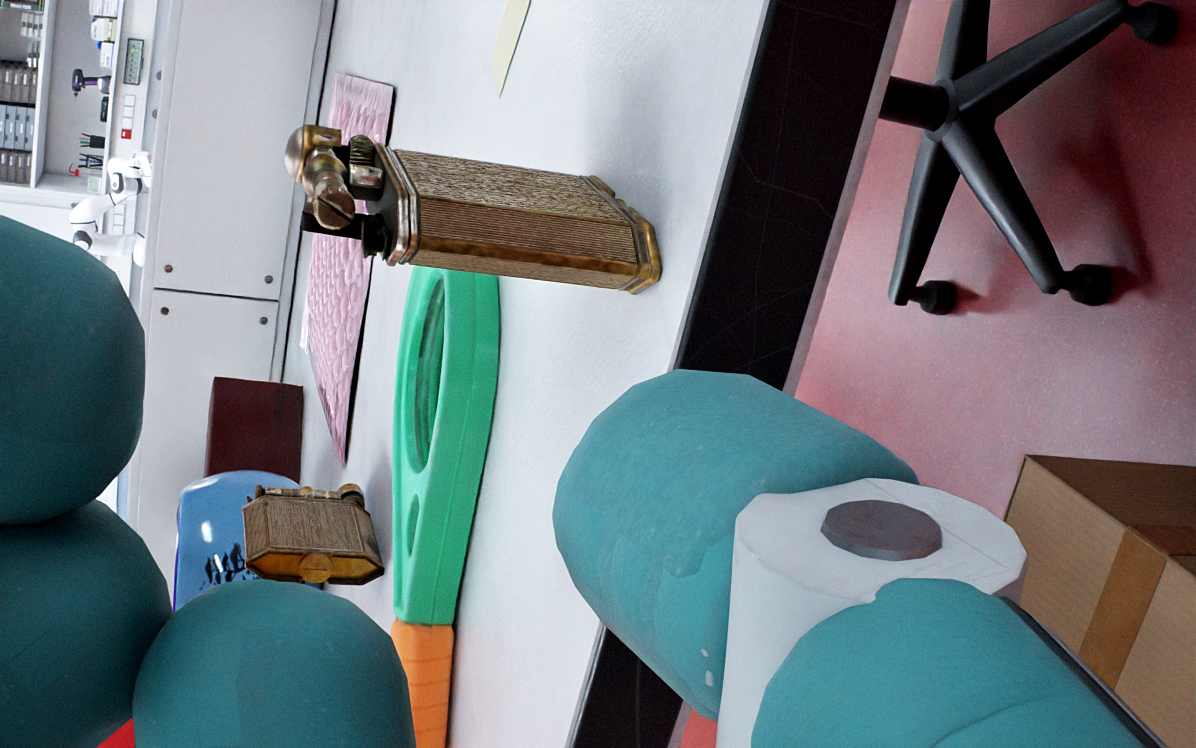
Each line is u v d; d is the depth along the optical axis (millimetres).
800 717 53
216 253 748
